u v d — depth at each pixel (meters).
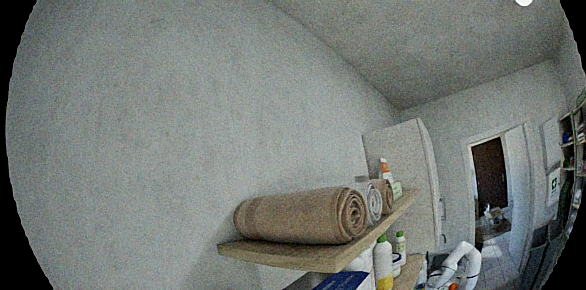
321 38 1.072
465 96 1.969
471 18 0.852
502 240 2.254
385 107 1.865
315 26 0.975
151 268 0.246
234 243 0.377
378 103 1.678
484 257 2.152
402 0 0.805
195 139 0.407
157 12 0.376
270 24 0.740
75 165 0.193
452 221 1.863
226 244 0.369
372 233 0.334
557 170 0.838
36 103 0.119
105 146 0.251
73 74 0.204
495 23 0.832
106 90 0.267
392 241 0.944
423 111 2.281
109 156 0.254
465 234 1.717
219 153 0.445
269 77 0.652
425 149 0.931
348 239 0.287
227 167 0.451
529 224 1.156
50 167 0.142
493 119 1.720
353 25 0.987
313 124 0.780
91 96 0.239
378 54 1.263
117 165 0.263
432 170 0.964
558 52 0.662
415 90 1.891
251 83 0.582
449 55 1.283
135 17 0.326
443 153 2.078
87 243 0.165
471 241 1.633
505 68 1.448
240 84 0.548
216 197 0.407
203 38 0.480
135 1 0.324
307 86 0.822
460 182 1.898
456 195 1.901
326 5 0.842
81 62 0.219
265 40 0.688
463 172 1.895
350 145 0.991
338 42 1.119
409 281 0.588
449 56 1.297
